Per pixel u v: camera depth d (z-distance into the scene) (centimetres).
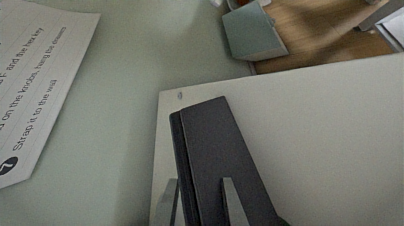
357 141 10.1
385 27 50.1
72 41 20.2
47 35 18.9
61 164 15.1
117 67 24.3
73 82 18.9
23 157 13.2
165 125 21.6
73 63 18.9
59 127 16.1
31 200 12.9
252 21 63.4
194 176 8.6
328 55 70.6
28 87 15.6
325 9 80.2
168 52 35.9
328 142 10.9
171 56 36.1
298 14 88.3
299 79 13.7
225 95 17.7
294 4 92.6
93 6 25.9
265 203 10.8
